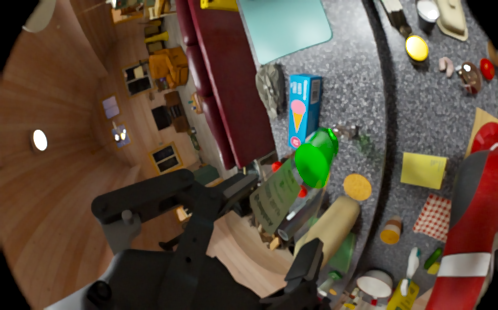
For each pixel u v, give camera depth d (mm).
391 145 439
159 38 4051
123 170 4523
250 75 1677
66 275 496
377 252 634
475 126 122
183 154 6708
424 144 325
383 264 610
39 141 1027
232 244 2900
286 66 449
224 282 56
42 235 487
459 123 183
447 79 172
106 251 1258
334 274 695
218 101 1508
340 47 291
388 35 268
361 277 719
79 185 1848
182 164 6743
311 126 447
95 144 4043
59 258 554
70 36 1006
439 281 64
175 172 82
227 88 1528
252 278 2123
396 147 425
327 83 374
